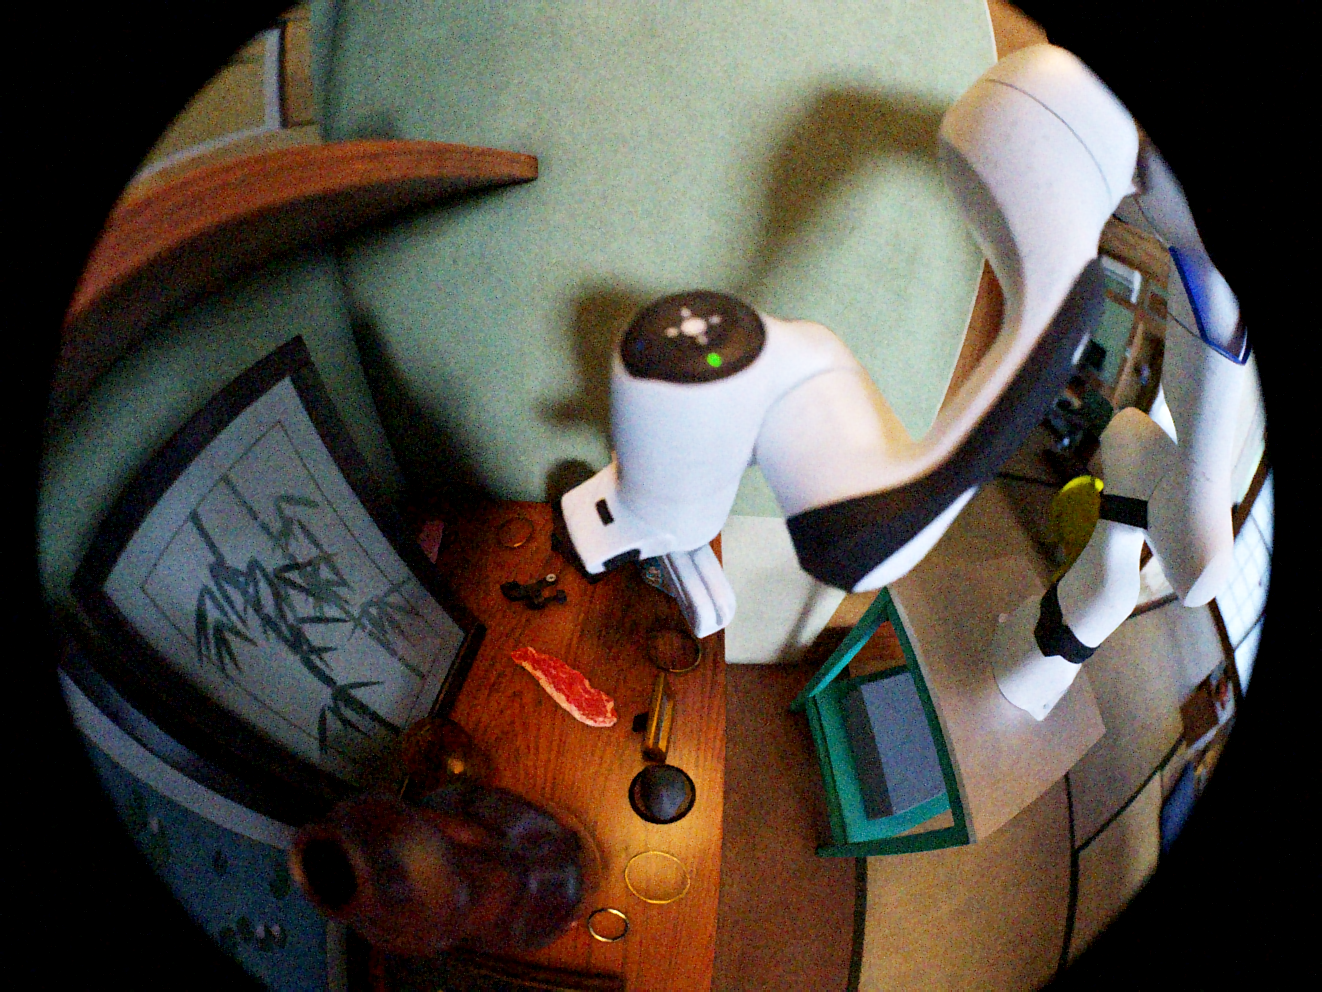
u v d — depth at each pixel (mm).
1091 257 66
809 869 560
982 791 261
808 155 262
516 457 564
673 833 293
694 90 226
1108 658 751
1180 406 87
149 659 72
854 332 394
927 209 270
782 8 129
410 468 593
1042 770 247
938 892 424
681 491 224
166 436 150
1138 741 416
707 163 286
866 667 933
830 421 195
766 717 852
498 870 108
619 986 142
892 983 251
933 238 292
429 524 565
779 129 247
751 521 616
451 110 227
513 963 163
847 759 633
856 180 271
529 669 411
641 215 332
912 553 177
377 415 517
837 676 920
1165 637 666
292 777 162
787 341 185
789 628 833
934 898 415
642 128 262
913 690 635
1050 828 410
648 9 149
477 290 392
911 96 174
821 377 204
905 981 241
